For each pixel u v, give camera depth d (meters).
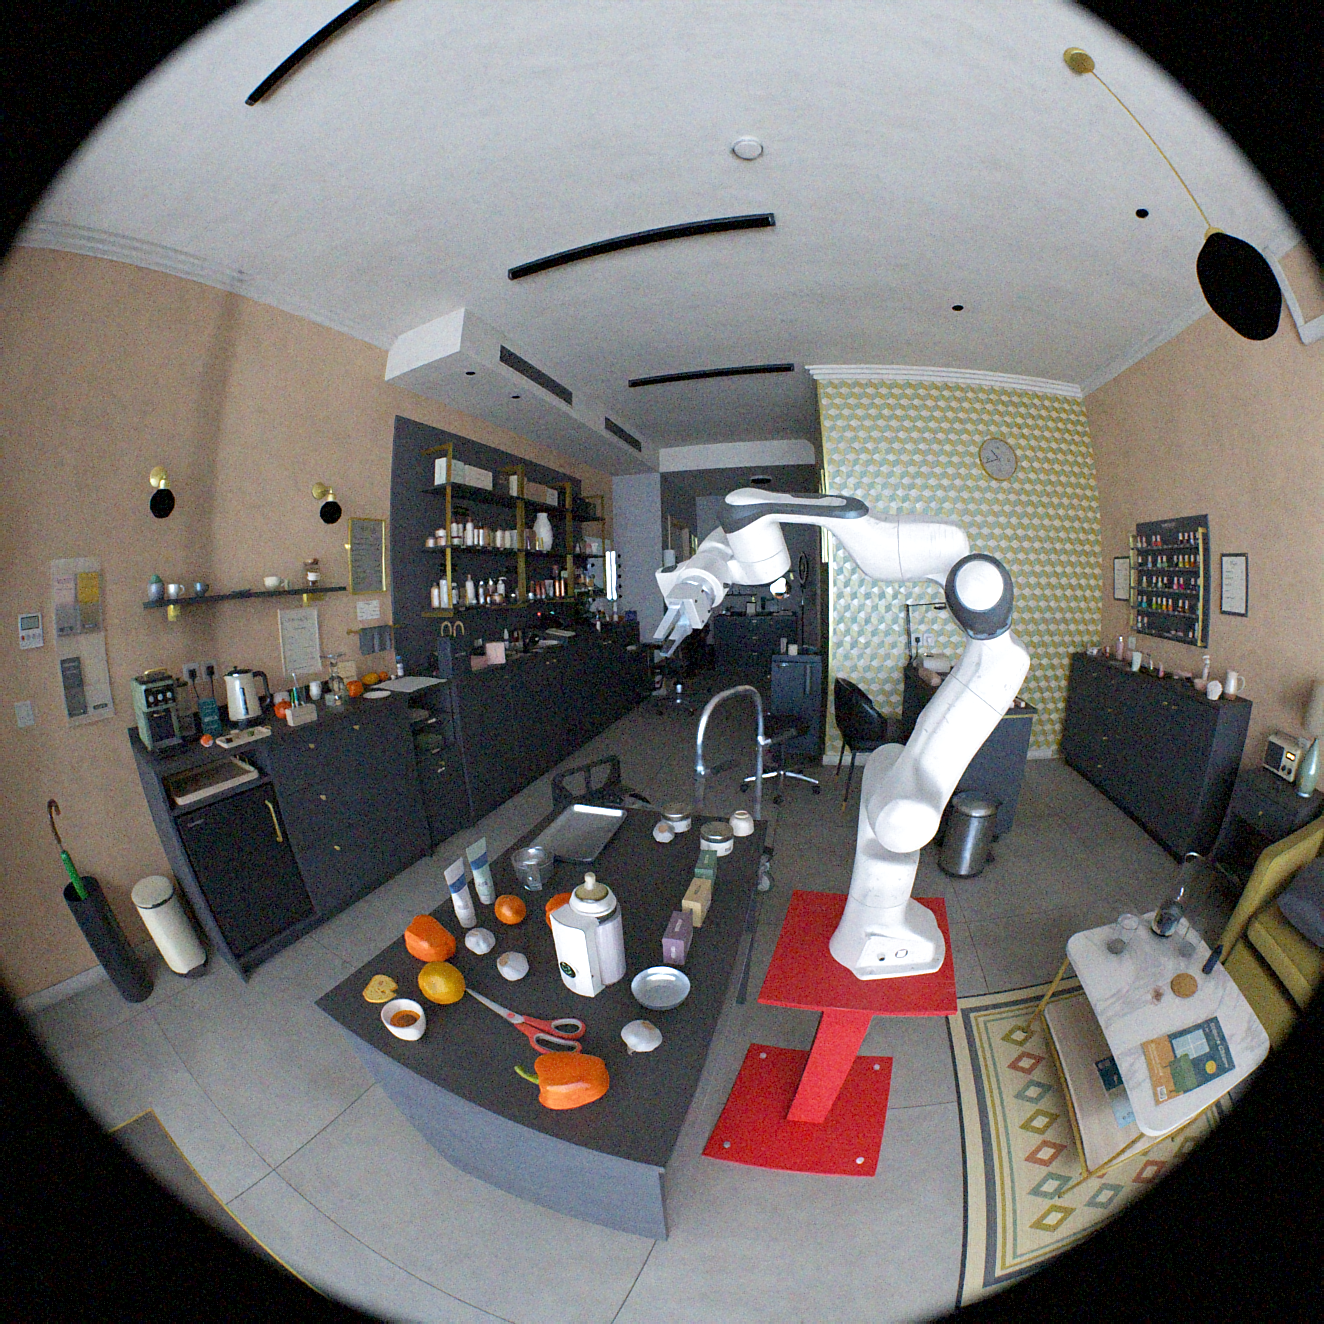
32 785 0.463
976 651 0.588
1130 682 1.865
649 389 3.602
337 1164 0.388
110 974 0.449
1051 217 0.939
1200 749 1.143
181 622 1.267
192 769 1.157
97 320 0.548
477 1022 0.476
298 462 1.817
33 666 0.550
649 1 0.400
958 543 0.620
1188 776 1.200
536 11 0.399
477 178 1.125
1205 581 1.357
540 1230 0.370
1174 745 1.366
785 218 1.463
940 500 2.948
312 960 1.199
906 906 0.637
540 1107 0.342
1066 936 1.115
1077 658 2.557
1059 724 2.776
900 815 0.551
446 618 2.982
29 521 0.500
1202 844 1.045
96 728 0.825
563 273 1.902
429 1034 0.433
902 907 0.631
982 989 1.044
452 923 0.700
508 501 3.341
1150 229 0.635
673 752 3.831
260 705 1.496
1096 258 1.033
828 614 3.449
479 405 2.961
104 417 0.759
